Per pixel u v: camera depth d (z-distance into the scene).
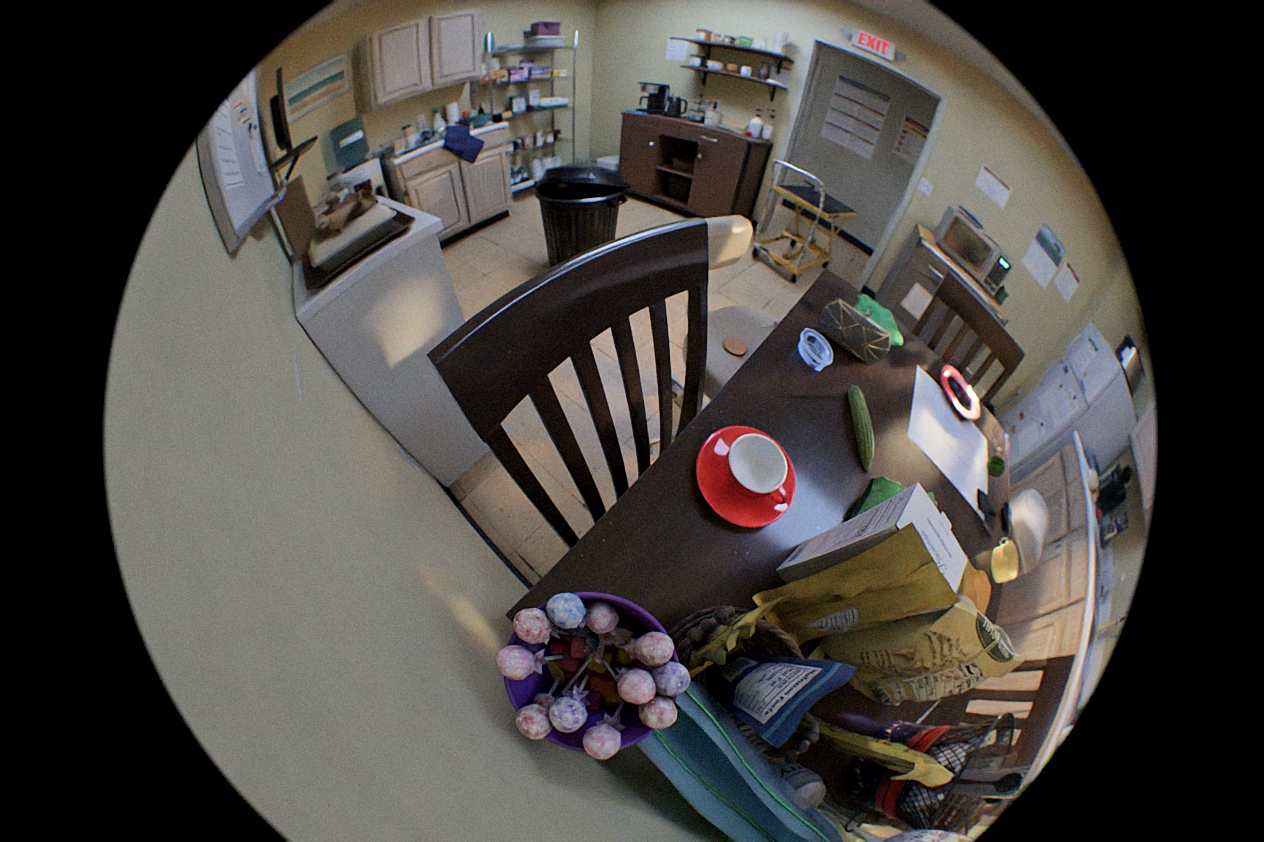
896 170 1.816
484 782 0.097
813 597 0.308
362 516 0.269
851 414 0.570
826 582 0.288
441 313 0.738
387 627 0.165
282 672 0.052
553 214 1.420
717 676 0.324
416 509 0.520
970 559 0.420
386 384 0.716
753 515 0.445
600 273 0.375
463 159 1.590
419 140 1.519
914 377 0.660
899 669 0.234
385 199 0.692
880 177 2.019
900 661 0.232
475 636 0.297
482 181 1.860
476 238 2.183
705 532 0.444
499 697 0.213
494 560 0.877
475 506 1.185
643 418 0.607
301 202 0.413
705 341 0.584
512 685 0.167
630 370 0.515
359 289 0.501
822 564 0.324
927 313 0.735
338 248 0.429
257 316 0.203
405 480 0.606
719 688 0.309
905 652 0.227
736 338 0.899
